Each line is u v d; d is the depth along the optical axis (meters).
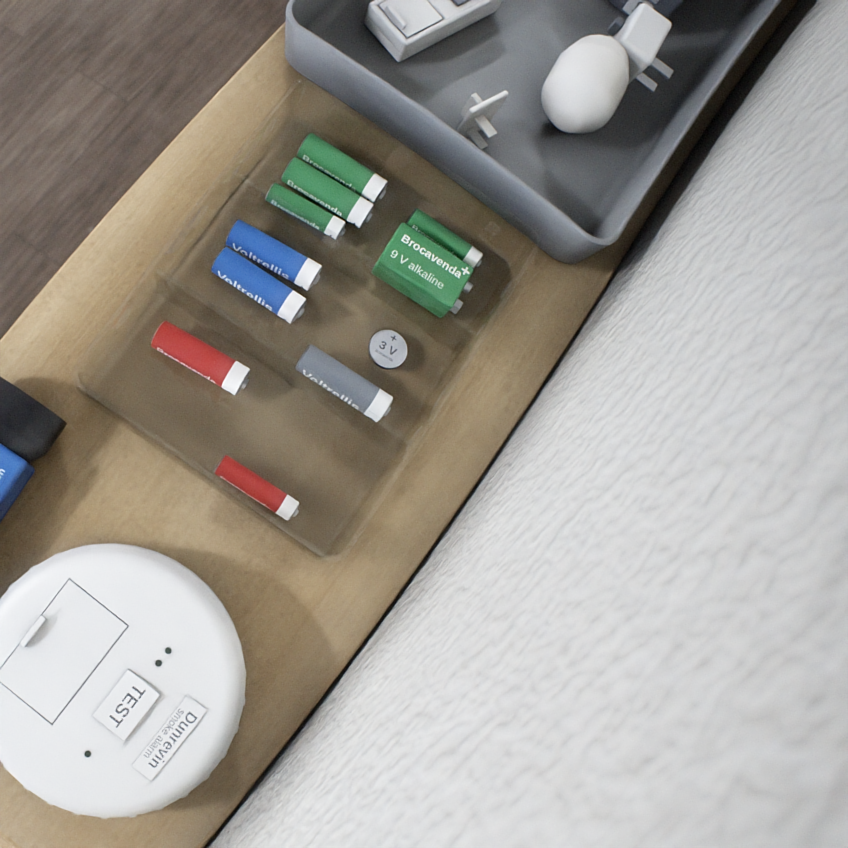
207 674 0.321
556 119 0.353
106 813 0.318
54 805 0.350
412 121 0.347
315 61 0.355
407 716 0.250
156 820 0.350
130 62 1.730
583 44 0.338
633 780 0.126
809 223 0.198
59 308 0.368
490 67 0.376
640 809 0.119
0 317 1.679
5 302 1.682
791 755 0.097
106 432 0.363
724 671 0.122
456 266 0.348
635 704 0.141
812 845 0.086
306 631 0.356
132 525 0.360
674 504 0.176
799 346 0.164
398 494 0.361
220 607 0.334
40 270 1.687
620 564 0.184
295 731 0.354
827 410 0.139
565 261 0.362
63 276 0.369
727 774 0.106
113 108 1.719
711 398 0.191
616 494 0.213
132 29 1.737
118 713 0.317
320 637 0.356
